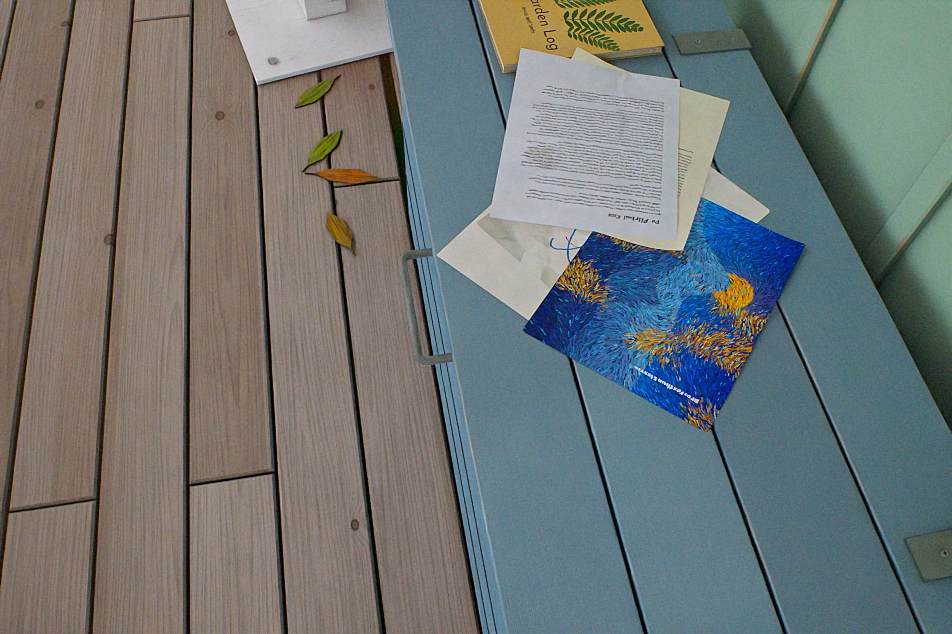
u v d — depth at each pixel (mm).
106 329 1469
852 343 853
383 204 1640
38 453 1335
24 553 1245
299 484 1320
